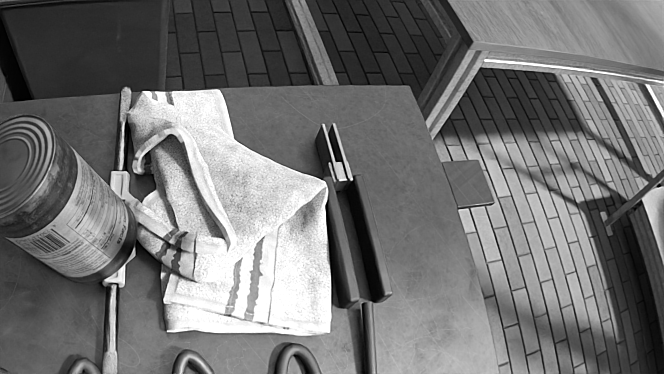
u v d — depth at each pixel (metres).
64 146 0.279
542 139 1.464
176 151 0.378
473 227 1.281
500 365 1.059
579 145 1.459
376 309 0.345
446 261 0.364
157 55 1.084
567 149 1.445
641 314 1.070
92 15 0.965
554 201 1.324
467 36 0.592
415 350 0.326
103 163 0.411
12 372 0.319
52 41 1.023
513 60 0.635
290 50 1.628
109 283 0.347
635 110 1.597
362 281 0.357
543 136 1.472
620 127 1.528
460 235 0.377
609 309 1.101
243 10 1.735
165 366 0.325
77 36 1.016
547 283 1.172
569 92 1.611
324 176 0.400
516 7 0.639
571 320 1.099
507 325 1.115
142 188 0.399
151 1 0.942
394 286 0.354
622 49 0.624
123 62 1.099
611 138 1.488
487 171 1.390
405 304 0.346
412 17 1.777
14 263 0.363
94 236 0.306
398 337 0.333
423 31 1.725
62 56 1.067
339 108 0.446
